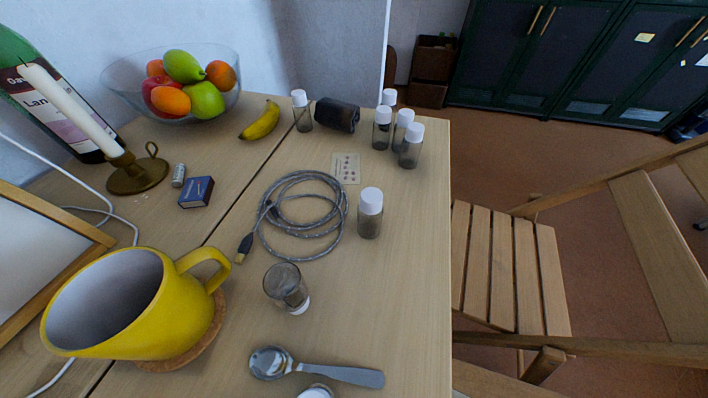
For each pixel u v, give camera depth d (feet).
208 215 1.154
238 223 1.126
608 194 4.480
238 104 1.849
